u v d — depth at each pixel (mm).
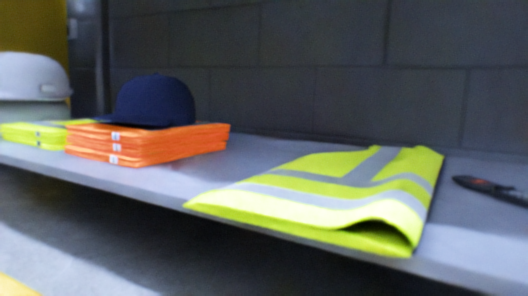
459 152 923
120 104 746
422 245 364
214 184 567
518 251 359
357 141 1056
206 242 801
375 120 1023
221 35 1260
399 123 990
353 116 1054
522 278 306
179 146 750
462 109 909
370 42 1006
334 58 1063
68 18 1697
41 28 1382
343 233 362
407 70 965
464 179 601
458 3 888
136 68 1497
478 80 885
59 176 643
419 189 471
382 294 617
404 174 530
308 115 1126
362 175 615
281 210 421
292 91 1145
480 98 887
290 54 1134
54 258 703
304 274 676
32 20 1351
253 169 679
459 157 924
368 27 1004
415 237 337
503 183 634
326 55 1075
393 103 993
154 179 584
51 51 1424
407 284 651
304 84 1121
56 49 1441
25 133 853
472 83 892
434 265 336
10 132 872
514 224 433
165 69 1414
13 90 977
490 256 345
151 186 543
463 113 909
